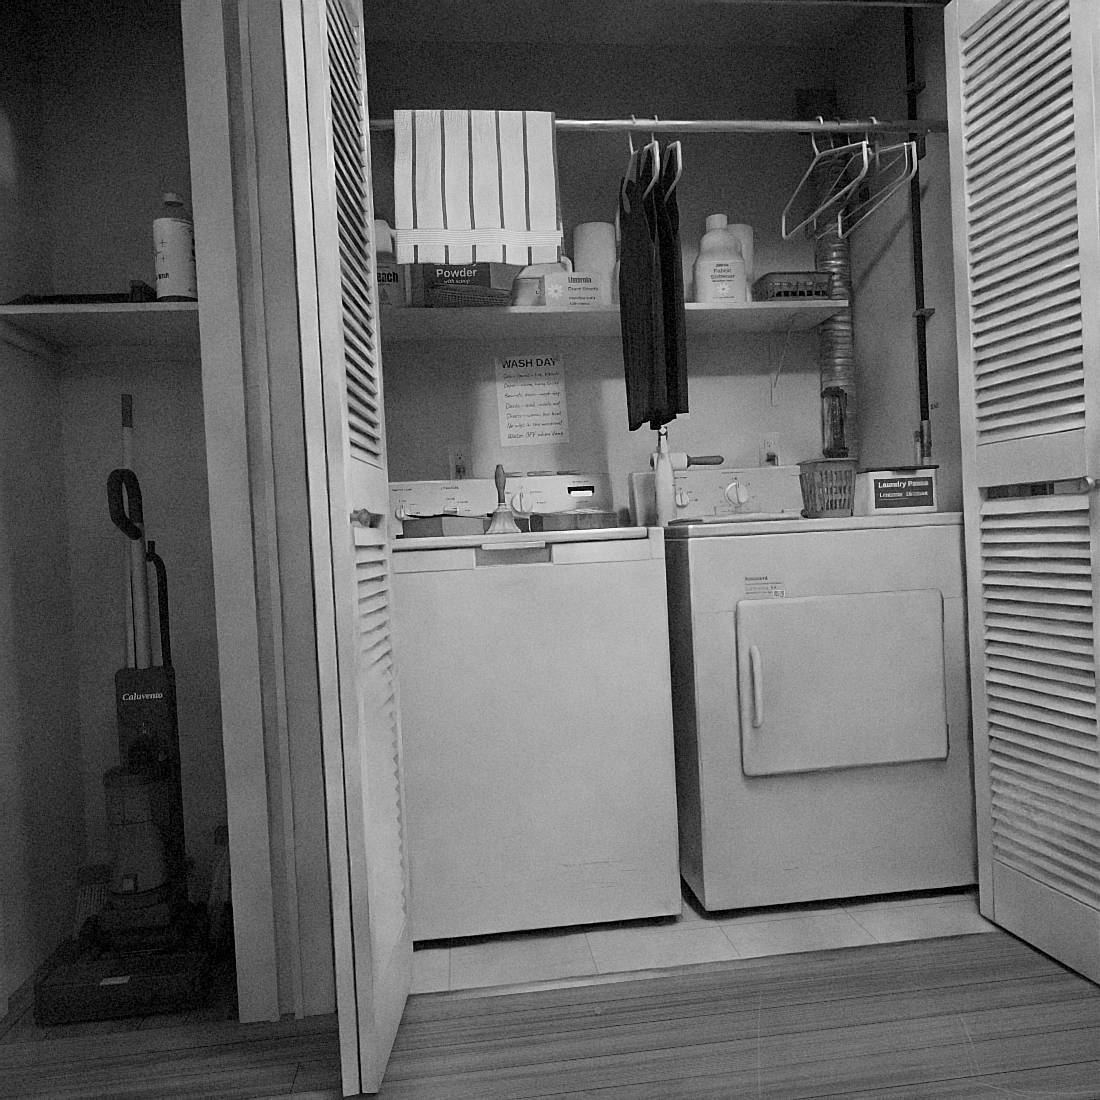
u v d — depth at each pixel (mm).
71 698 2142
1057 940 1700
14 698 1870
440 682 1876
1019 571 1754
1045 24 1629
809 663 1937
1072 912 1659
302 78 1363
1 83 1953
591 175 2705
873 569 1987
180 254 1916
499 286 2676
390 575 1727
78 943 1834
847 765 1952
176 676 2206
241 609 1635
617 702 1922
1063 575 1657
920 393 2311
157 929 1831
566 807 1912
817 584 1972
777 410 2784
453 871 1885
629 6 2518
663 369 1866
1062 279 1615
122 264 2178
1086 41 1524
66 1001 1658
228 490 1629
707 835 1950
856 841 1991
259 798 1635
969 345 1854
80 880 2041
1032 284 1697
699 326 2650
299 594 1647
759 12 2579
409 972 1718
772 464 2780
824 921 1944
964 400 1878
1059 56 1588
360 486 1486
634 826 1930
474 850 1890
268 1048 1557
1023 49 1669
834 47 2786
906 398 2458
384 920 1546
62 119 2157
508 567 1891
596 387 2715
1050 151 1633
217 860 2113
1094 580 1568
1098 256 1523
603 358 2717
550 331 2619
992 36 1758
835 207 2683
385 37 2611
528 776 1901
